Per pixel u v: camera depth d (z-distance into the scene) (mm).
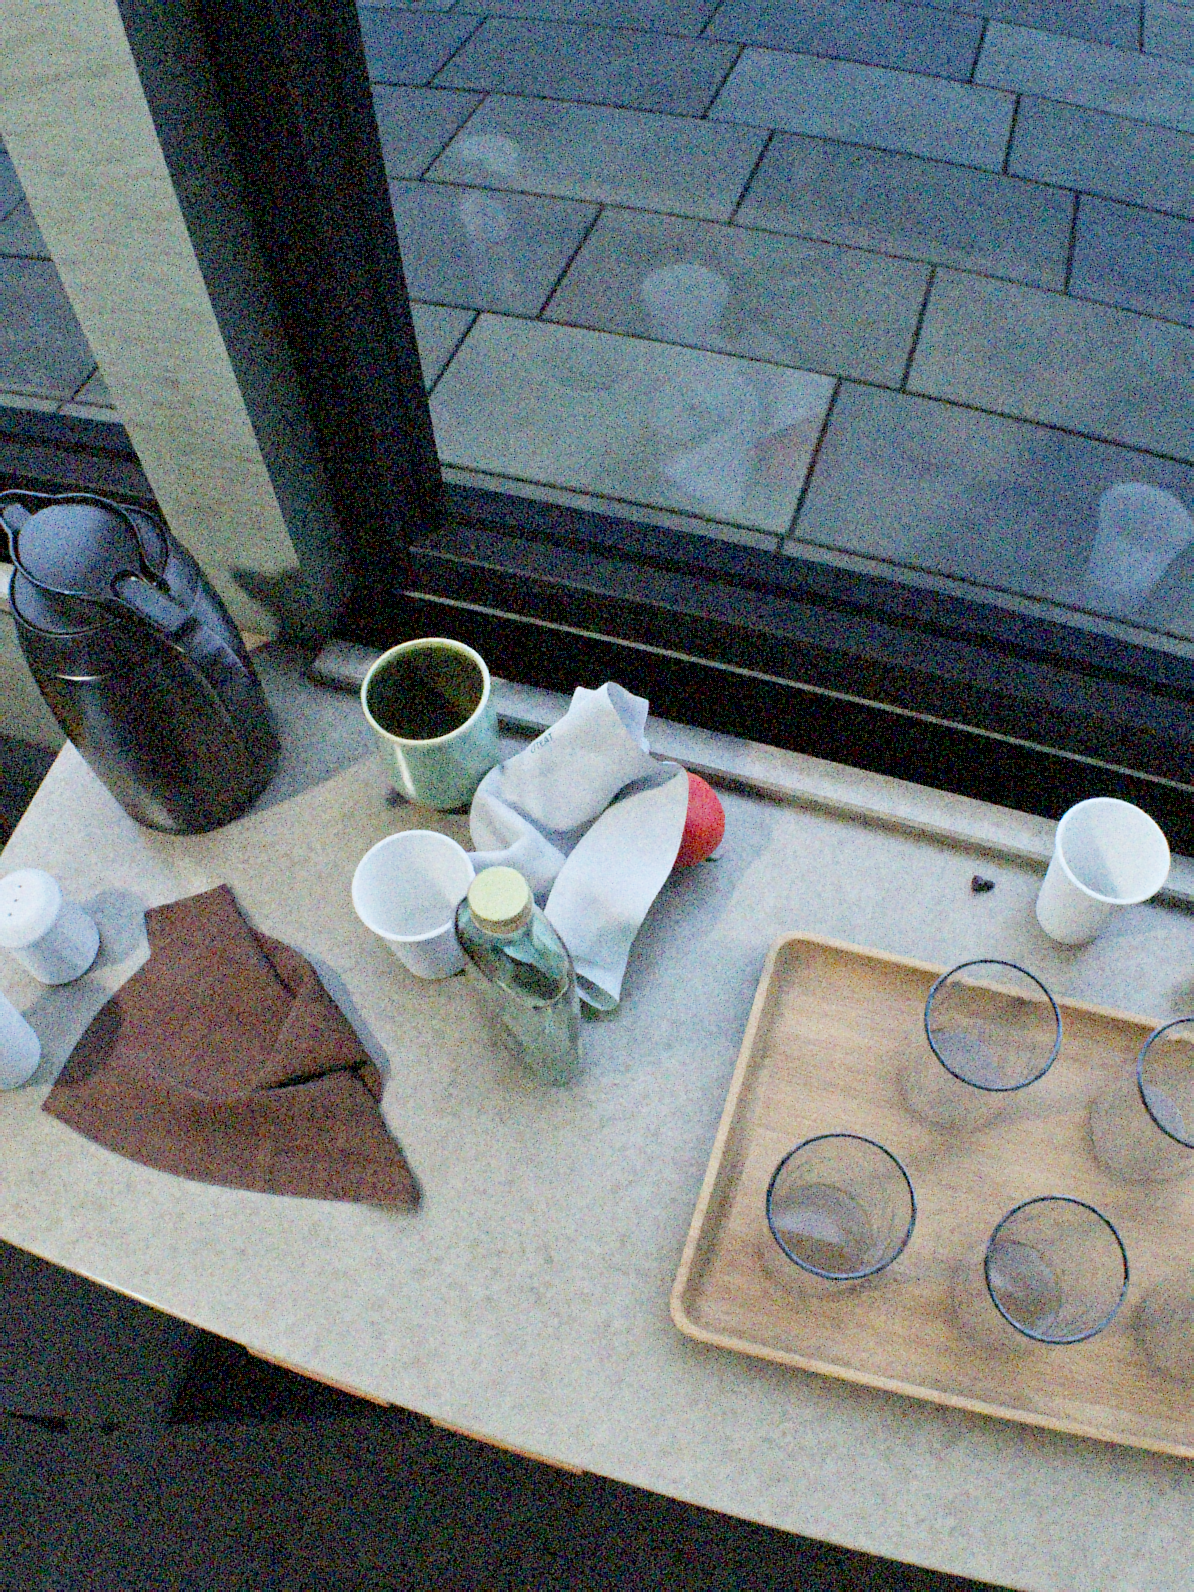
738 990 749
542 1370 643
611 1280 666
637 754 704
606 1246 676
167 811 778
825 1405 629
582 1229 681
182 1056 734
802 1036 727
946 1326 641
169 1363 1377
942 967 726
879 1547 591
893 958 730
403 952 709
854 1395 631
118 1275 670
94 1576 1322
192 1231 683
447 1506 1371
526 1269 670
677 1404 632
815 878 784
